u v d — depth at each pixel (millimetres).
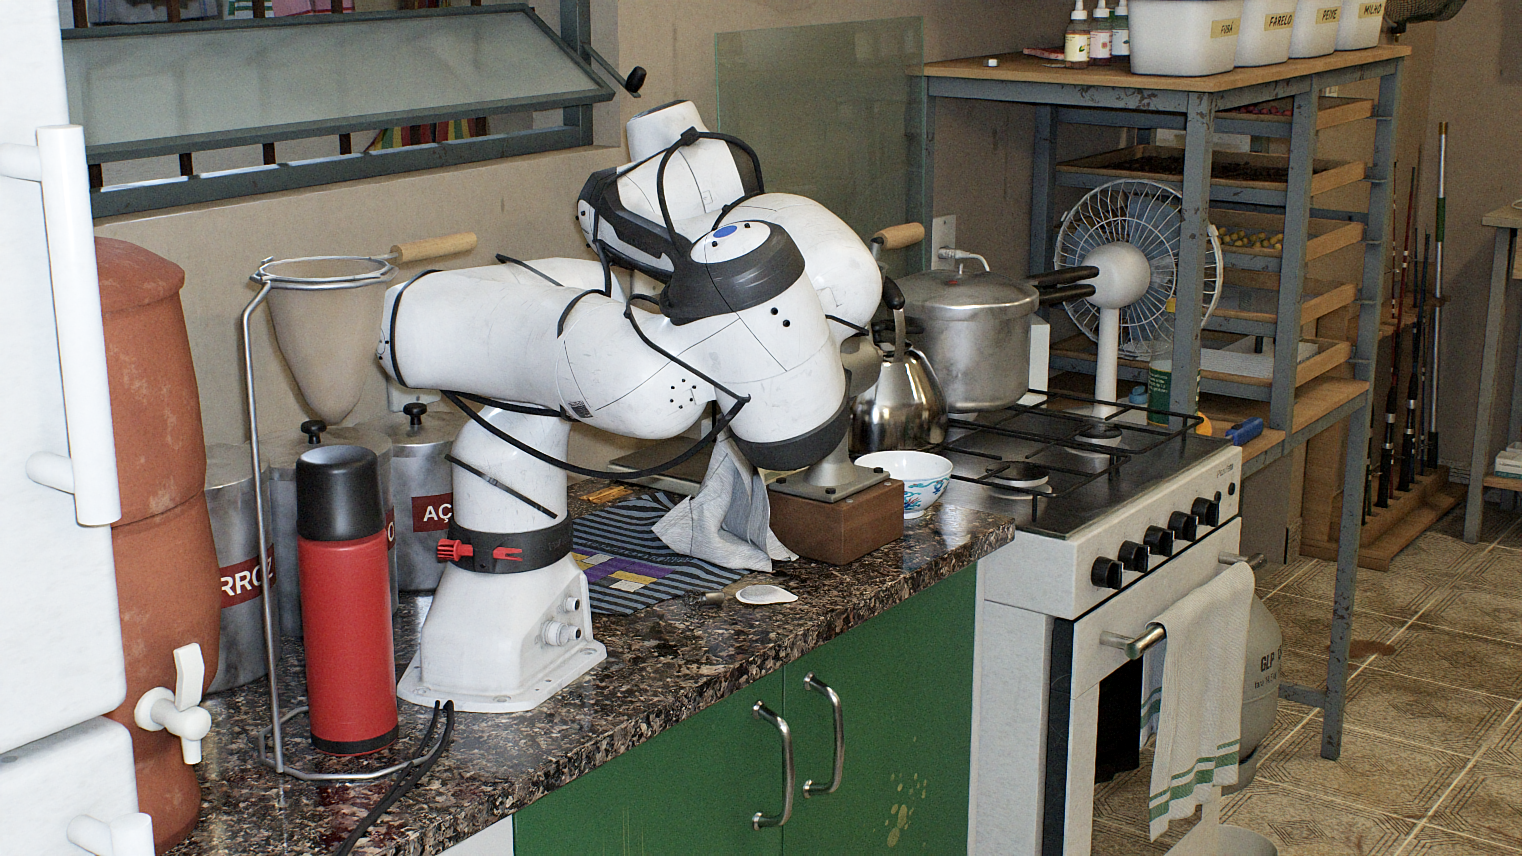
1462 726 3773
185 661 1348
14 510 995
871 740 2145
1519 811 3417
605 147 2370
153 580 1374
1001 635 2340
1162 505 2444
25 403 990
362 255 2051
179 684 1353
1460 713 3835
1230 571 2524
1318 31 2997
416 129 2261
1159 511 2439
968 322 2611
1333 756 3619
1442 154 4984
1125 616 2388
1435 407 5147
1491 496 5207
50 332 996
